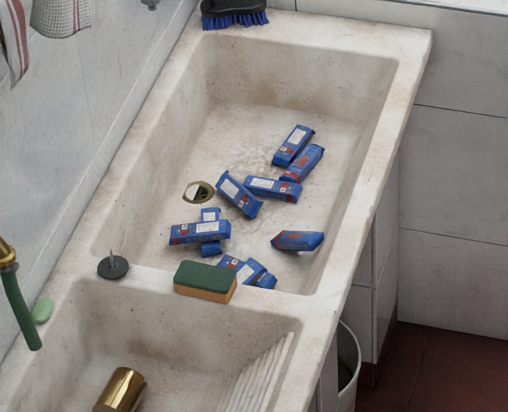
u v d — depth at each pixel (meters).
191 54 2.843
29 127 2.254
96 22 2.454
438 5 2.823
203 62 2.905
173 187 2.811
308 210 2.771
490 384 3.311
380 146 2.618
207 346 2.432
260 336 2.380
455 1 2.826
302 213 2.766
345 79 2.869
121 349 2.499
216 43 2.907
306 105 2.935
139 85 2.708
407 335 3.432
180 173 2.839
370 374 3.283
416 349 3.399
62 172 2.412
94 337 2.495
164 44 2.808
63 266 2.436
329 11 2.907
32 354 2.298
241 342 2.402
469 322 3.395
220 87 2.970
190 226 2.691
